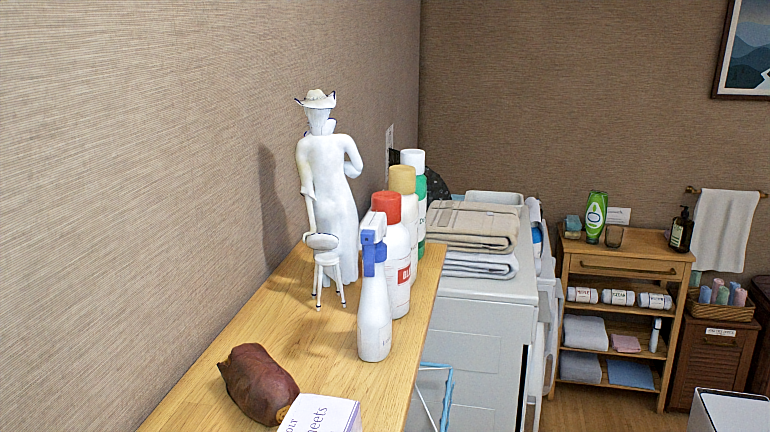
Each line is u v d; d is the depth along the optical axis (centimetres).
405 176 94.5
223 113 83.2
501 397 134.4
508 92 272.5
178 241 73.5
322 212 93.9
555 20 258.4
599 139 271.9
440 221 134.8
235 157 88.0
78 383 57.0
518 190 287.3
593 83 264.2
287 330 87.1
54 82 51.3
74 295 55.6
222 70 82.0
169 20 68.2
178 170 72.4
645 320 297.6
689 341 262.1
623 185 277.0
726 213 264.1
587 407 281.4
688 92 258.1
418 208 99.4
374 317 77.3
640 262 254.1
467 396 136.1
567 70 264.4
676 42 252.3
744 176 265.5
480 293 126.8
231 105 85.5
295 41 109.9
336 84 139.3
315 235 91.1
